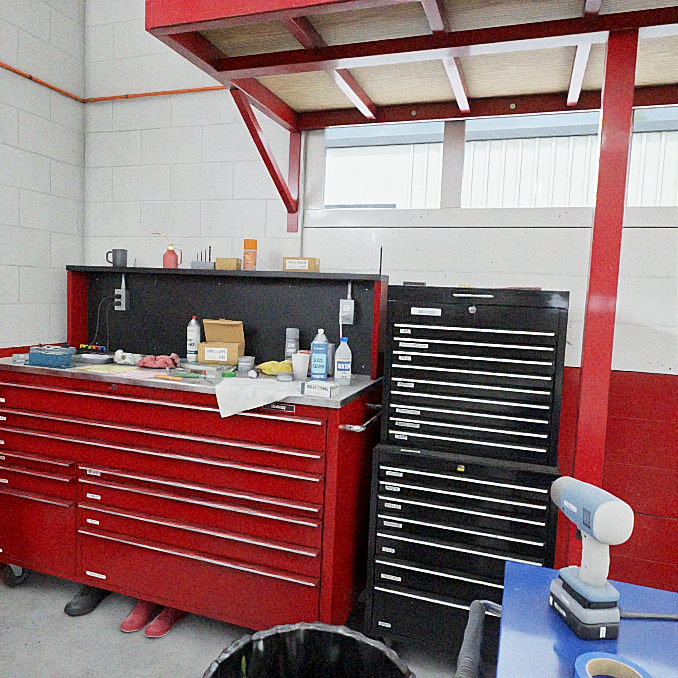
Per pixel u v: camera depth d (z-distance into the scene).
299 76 2.287
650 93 2.244
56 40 3.018
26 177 2.898
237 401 2.125
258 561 2.180
